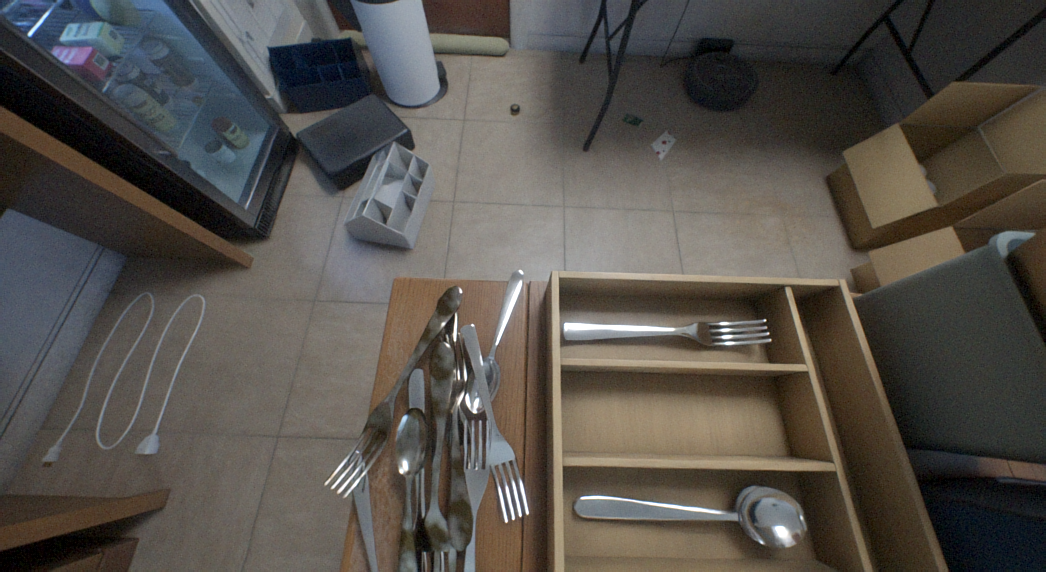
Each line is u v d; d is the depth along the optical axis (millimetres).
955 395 237
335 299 1120
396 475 277
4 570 702
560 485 233
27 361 933
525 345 320
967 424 229
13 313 903
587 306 329
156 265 1147
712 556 258
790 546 262
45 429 957
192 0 1028
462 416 285
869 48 1537
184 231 920
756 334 305
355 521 265
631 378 305
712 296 328
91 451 940
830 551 248
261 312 1097
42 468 923
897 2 1276
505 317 319
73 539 847
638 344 316
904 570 241
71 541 834
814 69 1592
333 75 1340
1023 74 1069
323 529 889
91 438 952
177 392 1002
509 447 279
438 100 1451
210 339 1061
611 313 327
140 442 952
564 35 1529
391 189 1178
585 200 1289
